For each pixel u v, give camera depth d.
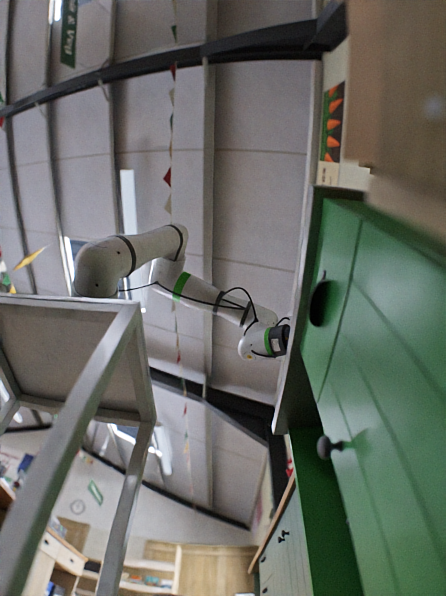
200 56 2.110
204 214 3.164
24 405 0.679
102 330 0.585
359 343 0.344
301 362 0.669
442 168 0.104
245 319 1.067
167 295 1.130
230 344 3.762
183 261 1.110
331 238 0.461
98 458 7.239
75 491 6.207
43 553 1.464
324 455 0.350
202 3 2.163
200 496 6.181
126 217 3.323
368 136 0.199
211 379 3.988
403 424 0.226
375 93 0.179
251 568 1.654
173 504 6.271
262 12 2.037
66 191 3.866
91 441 6.794
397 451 0.227
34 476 0.223
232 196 2.964
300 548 0.761
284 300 3.210
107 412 0.684
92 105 3.127
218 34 2.278
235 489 5.376
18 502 0.193
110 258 0.703
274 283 3.176
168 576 3.192
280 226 2.896
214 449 4.955
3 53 3.300
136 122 3.015
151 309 4.076
